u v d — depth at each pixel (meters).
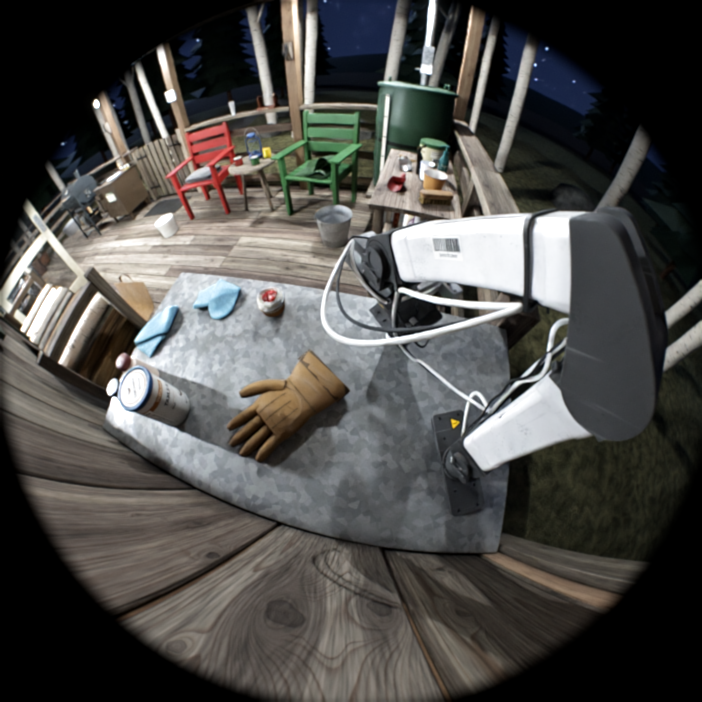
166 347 0.517
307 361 0.473
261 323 0.551
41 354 0.361
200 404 0.457
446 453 0.410
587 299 0.085
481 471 0.280
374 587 0.196
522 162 3.690
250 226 2.077
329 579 0.200
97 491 0.154
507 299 0.526
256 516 0.364
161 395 0.362
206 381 0.481
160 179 2.274
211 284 0.609
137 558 0.102
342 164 1.895
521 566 0.247
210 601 0.100
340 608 0.144
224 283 0.582
